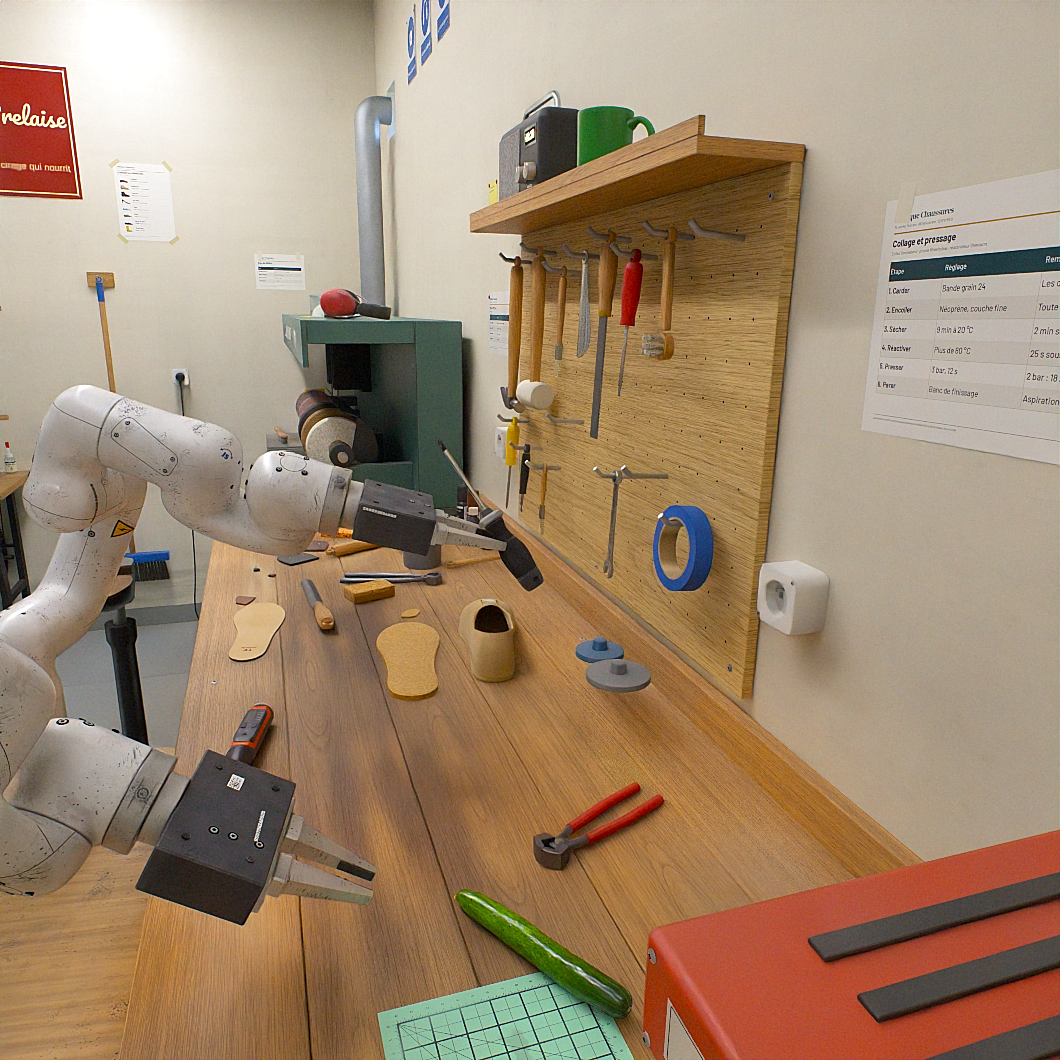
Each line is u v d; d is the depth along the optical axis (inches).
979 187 25.46
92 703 119.51
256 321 141.21
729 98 38.19
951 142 26.38
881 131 29.24
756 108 36.24
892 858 30.04
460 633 55.31
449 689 47.68
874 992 12.07
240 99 131.72
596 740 42.25
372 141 123.44
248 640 53.97
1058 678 24.11
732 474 38.98
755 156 32.54
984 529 26.24
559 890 31.28
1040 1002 12.08
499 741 42.01
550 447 63.74
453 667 50.62
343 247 142.44
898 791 30.82
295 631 55.89
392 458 106.55
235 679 48.57
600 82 51.72
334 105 136.17
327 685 47.97
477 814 35.91
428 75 98.56
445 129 92.25
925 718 29.25
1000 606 25.86
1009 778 26.01
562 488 61.79
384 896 30.83
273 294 140.92
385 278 142.38
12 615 36.38
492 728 43.31
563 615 59.51
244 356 142.09
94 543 39.52
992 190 25.02
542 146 52.52
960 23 25.73
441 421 88.15
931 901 14.13
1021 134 23.99
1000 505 25.59
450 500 90.84
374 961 27.75
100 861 37.05
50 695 22.27
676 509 41.06
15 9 119.82
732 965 12.68
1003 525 25.54
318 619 55.81
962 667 27.49
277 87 132.89
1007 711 25.90
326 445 92.33
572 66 55.87
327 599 62.10
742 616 39.03
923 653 29.11
